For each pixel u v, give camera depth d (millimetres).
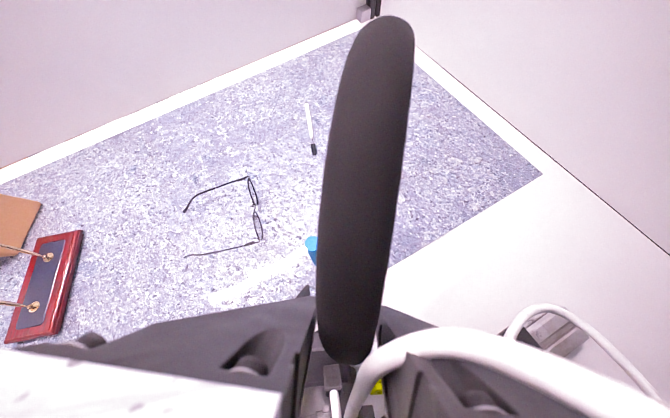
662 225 363
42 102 484
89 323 389
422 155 474
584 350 331
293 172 478
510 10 401
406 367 50
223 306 385
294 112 543
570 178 434
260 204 454
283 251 415
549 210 413
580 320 152
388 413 60
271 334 53
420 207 430
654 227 372
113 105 549
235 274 404
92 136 558
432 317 360
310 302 84
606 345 148
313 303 83
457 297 368
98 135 558
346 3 625
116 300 400
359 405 88
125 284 410
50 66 450
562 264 377
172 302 393
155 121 561
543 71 401
